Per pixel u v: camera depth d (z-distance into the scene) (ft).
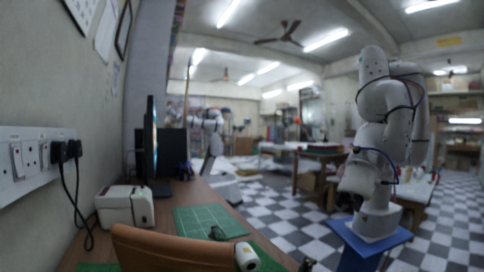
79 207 1.204
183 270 0.673
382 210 1.170
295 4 7.089
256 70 18.163
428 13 3.998
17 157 0.370
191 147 21.873
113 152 2.729
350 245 1.153
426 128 0.874
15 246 0.283
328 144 7.427
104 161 2.186
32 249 0.410
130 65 3.478
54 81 0.821
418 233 3.400
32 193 0.561
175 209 1.848
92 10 1.089
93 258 0.806
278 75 19.599
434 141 7.711
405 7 4.596
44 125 0.750
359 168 0.880
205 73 19.055
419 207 3.170
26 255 0.339
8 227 0.282
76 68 1.152
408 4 4.284
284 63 13.698
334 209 6.711
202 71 18.324
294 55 13.681
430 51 5.921
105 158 2.244
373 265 1.172
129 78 3.499
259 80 21.980
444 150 10.380
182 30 9.773
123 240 0.705
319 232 5.093
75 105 1.242
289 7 7.414
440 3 2.827
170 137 3.249
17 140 0.384
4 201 0.251
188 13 8.003
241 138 24.168
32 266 0.347
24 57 0.427
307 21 8.502
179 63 15.560
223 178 7.391
